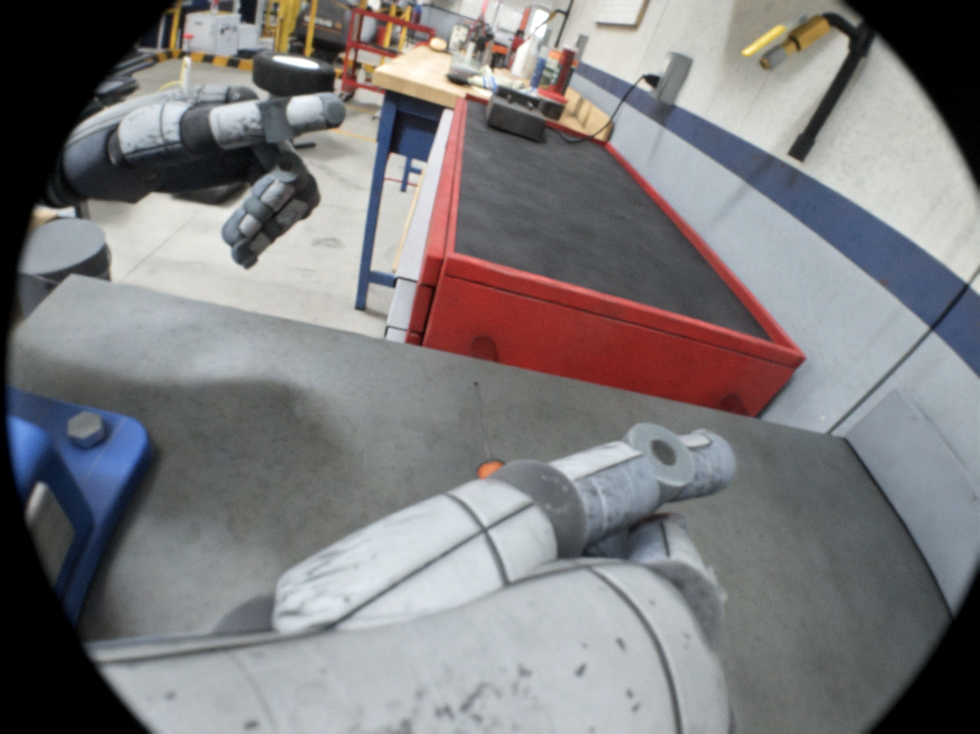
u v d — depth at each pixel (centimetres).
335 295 182.9
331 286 186.6
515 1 1176.4
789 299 59.8
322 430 25.2
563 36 236.4
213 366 25.8
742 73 77.1
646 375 51.4
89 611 14.4
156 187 21.8
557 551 7.1
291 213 21.3
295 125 17.7
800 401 55.1
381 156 140.9
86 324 24.5
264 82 238.6
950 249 38.5
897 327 43.9
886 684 23.4
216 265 172.1
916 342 41.6
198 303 29.2
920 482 36.4
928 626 28.2
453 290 42.2
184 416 22.7
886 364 44.5
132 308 26.8
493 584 5.4
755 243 68.3
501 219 55.3
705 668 5.5
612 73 147.0
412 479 24.7
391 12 453.8
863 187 50.1
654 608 5.6
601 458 8.8
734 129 77.6
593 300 44.0
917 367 41.0
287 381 26.9
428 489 24.6
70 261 100.3
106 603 15.0
